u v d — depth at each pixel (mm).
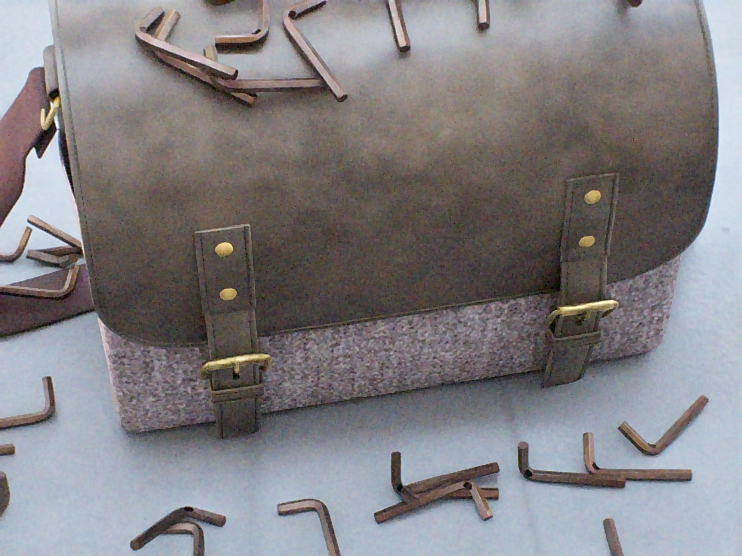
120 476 944
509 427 970
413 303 907
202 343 896
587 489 932
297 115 822
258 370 901
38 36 1306
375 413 980
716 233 1107
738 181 1151
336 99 810
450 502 926
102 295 844
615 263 917
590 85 845
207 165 817
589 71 845
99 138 807
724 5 1331
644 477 933
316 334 920
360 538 907
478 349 960
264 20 825
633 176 867
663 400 986
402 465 948
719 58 1271
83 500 930
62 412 984
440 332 941
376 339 933
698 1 858
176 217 823
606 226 885
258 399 923
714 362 1011
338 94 807
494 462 933
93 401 991
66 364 1016
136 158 810
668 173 871
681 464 946
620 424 971
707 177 878
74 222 1124
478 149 841
